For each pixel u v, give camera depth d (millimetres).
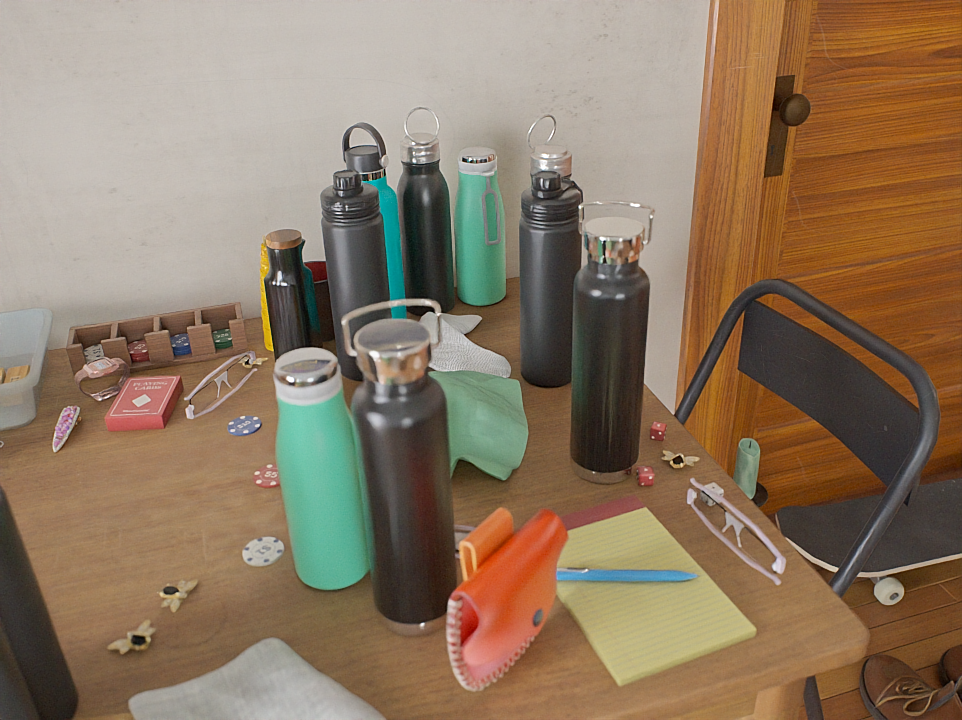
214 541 887
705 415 1698
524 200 1022
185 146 1214
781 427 1918
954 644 1700
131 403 1078
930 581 1846
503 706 709
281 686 706
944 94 1642
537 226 1023
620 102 1374
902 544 1792
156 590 830
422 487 698
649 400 1090
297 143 1257
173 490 960
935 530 1826
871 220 1745
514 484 954
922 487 1939
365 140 1284
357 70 1236
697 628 763
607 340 864
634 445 938
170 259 1279
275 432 1051
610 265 839
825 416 1235
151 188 1226
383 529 718
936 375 2004
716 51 1361
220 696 711
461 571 842
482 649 681
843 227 1732
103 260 1251
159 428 1062
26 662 650
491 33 1267
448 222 1248
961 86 1645
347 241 1049
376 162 1140
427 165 1198
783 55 1507
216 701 708
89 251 1240
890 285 1818
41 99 1135
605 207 1450
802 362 1254
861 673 1613
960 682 1378
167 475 984
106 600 820
